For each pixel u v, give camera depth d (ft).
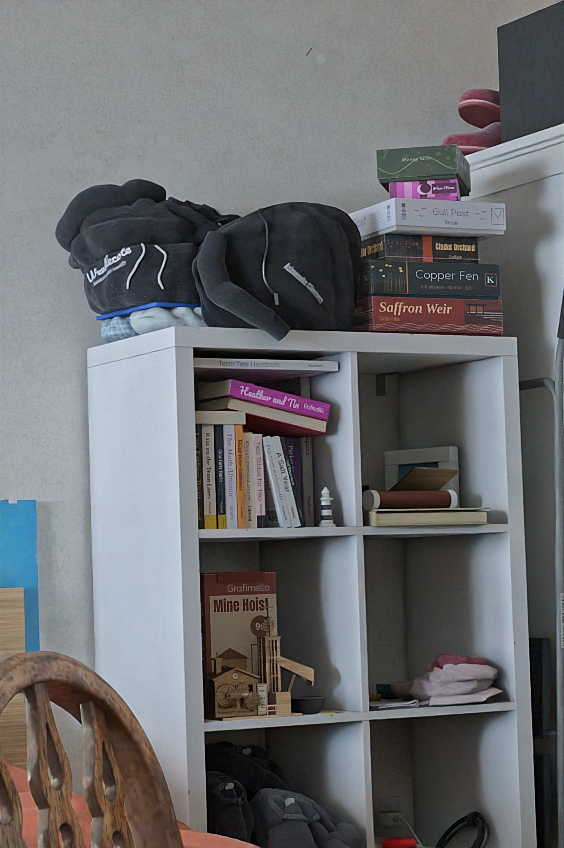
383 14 15.607
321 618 13.986
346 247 13.822
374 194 15.453
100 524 14.000
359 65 15.473
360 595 13.601
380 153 14.088
